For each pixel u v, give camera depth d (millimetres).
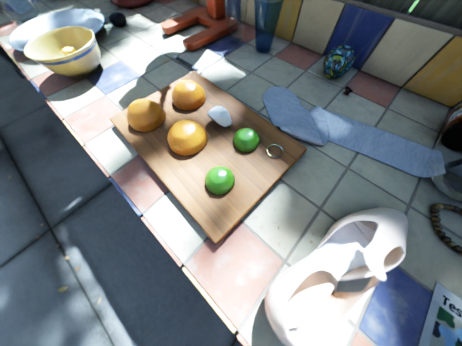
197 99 310
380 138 302
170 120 308
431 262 214
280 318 131
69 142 1430
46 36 377
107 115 341
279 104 346
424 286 203
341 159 286
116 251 1033
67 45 404
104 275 974
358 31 353
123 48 458
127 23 526
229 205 233
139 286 948
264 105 349
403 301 195
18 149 1402
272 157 267
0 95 1723
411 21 300
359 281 205
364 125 318
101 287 947
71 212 1149
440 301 194
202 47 456
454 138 278
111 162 289
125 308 902
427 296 197
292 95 359
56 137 1457
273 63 418
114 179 273
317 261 164
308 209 247
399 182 265
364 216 204
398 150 290
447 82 317
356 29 353
